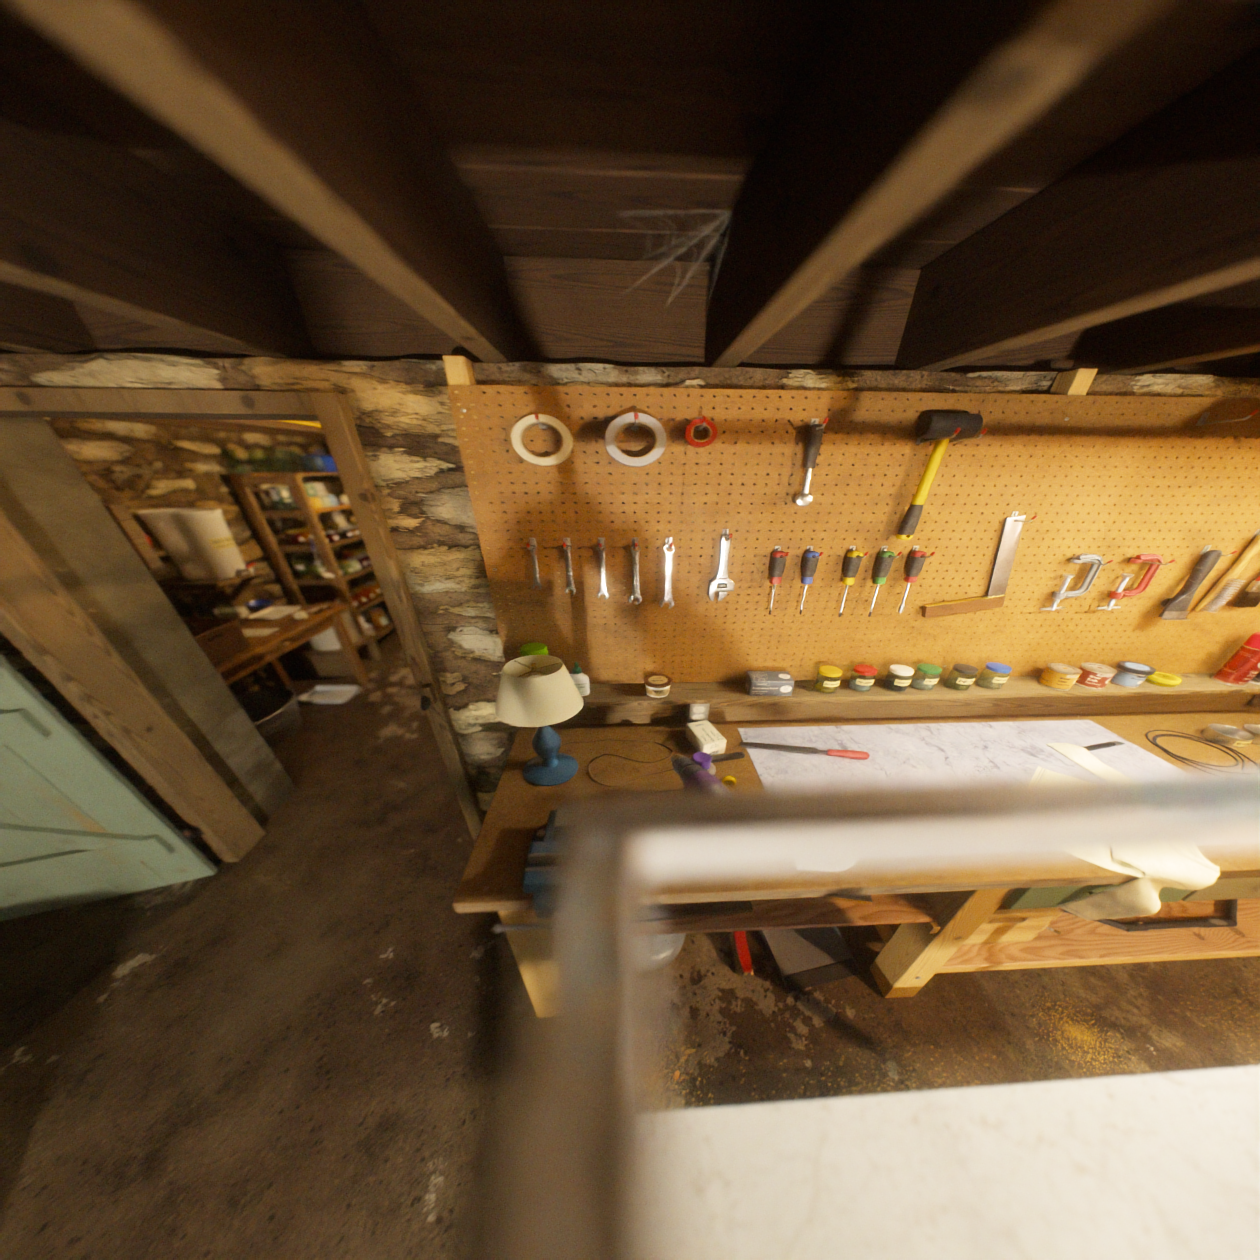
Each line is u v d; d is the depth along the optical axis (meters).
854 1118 0.547
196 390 0.837
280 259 0.819
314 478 3.583
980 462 0.941
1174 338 0.811
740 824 0.172
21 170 0.463
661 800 0.184
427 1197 0.928
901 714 1.366
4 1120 1.031
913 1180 0.499
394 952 1.392
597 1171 0.091
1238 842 0.189
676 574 1.054
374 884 1.616
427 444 0.935
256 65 0.265
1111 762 1.170
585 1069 0.106
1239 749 1.231
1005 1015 1.244
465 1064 1.134
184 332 0.673
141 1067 1.123
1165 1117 0.549
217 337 0.698
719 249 0.797
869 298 0.907
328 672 3.163
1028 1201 0.486
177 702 1.532
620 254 0.839
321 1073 1.115
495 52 0.430
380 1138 1.008
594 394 0.886
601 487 0.931
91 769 1.287
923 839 0.174
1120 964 1.374
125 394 0.835
